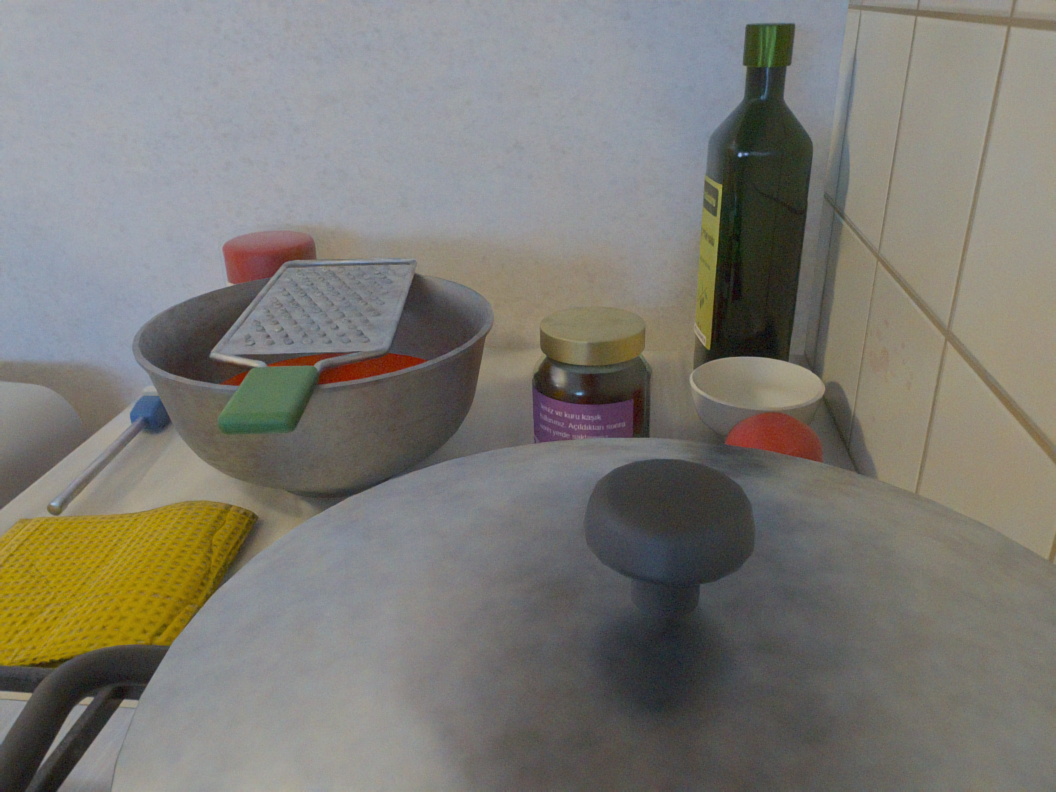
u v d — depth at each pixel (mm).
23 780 180
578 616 175
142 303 902
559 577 188
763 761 144
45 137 839
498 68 765
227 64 791
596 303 845
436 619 179
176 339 639
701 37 736
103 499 623
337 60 778
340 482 561
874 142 618
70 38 797
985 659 167
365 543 215
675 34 737
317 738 157
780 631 171
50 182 858
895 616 177
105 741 410
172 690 183
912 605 180
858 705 155
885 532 208
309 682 170
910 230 531
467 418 729
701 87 752
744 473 237
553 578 187
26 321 926
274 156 821
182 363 642
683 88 754
